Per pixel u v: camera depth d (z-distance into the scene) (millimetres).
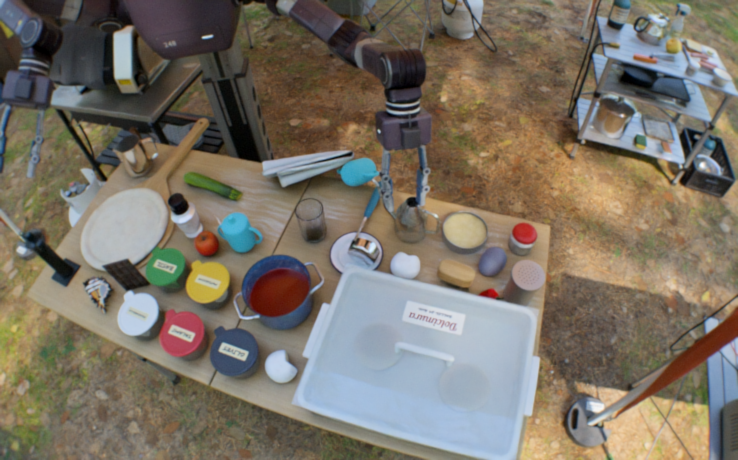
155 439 1517
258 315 869
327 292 964
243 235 971
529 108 2647
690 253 1953
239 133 1608
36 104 676
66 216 2237
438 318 832
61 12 876
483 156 2391
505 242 1027
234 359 815
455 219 1046
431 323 826
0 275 1997
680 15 1788
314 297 957
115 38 1448
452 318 831
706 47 1889
